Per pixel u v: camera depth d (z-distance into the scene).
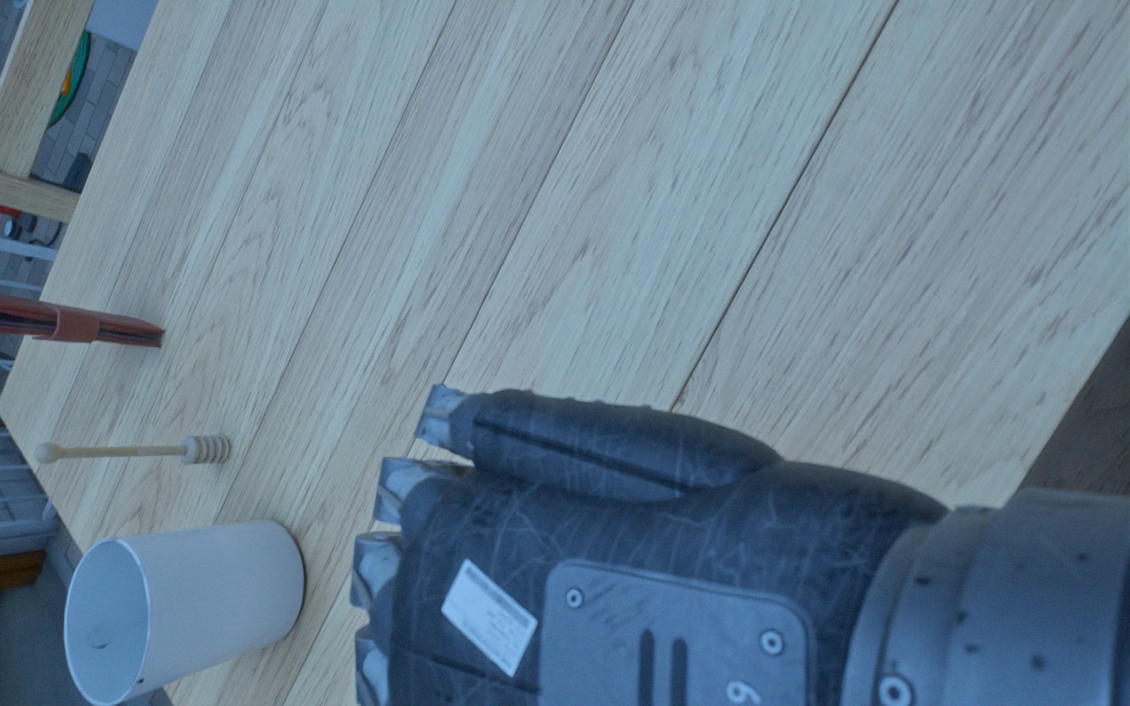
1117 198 0.211
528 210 0.332
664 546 0.094
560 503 0.108
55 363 0.568
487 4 0.365
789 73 0.271
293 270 0.419
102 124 2.140
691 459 0.101
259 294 0.434
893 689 0.063
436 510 0.120
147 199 0.527
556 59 0.335
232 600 0.327
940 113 0.240
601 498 0.106
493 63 0.356
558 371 0.308
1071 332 0.212
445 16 0.381
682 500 0.098
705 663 0.084
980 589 0.062
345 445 0.373
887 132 0.249
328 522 0.372
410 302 0.363
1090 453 0.401
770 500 0.091
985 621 0.060
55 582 1.876
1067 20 0.224
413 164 0.377
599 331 0.300
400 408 0.356
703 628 0.085
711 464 0.100
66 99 2.272
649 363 0.285
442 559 0.113
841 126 0.258
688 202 0.286
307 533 0.379
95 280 0.552
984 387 0.222
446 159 0.364
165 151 0.523
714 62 0.289
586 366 0.301
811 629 0.080
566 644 0.095
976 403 0.222
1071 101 0.220
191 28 0.529
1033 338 0.217
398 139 0.386
